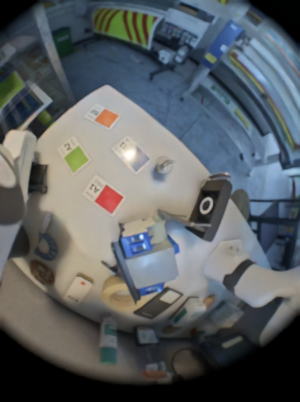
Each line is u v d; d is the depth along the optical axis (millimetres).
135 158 299
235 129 1688
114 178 285
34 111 337
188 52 912
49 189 247
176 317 230
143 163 302
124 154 295
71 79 1198
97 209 268
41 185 224
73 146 271
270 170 1895
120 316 224
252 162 1691
